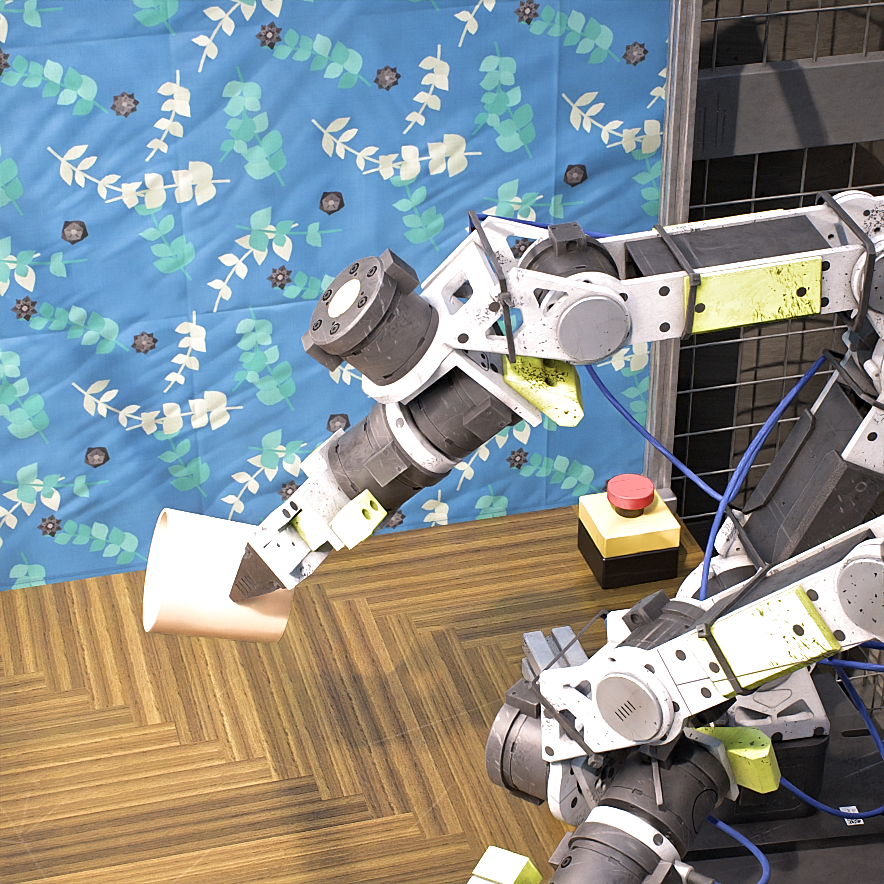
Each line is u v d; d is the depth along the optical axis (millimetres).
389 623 1722
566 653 1620
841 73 1872
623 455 1863
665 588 1765
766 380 2032
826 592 1015
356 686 1649
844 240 1282
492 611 1736
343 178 1652
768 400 2148
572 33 1642
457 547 1818
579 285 1189
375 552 1811
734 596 1090
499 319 1757
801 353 2131
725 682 1074
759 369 2126
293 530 1244
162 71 1568
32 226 1602
